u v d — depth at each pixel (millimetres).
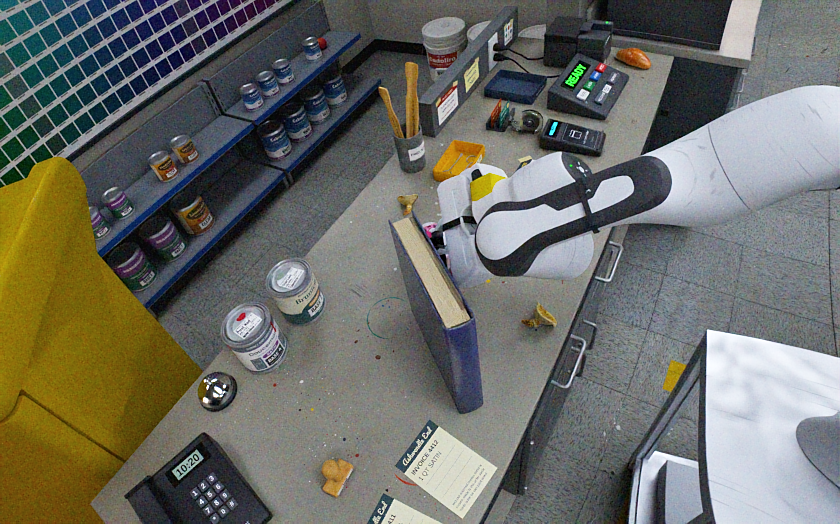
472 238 789
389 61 3907
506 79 1669
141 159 2499
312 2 3334
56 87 2106
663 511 1222
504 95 1572
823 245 1932
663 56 1591
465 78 1580
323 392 977
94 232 2180
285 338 1076
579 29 1574
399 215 1299
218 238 2598
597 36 1526
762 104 445
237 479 840
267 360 1010
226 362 1076
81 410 961
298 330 1098
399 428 895
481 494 784
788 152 417
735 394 840
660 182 489
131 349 1308
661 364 1744
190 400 1024
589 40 1530
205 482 832
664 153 507
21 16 1889
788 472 754
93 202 2343
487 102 1599
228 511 804
